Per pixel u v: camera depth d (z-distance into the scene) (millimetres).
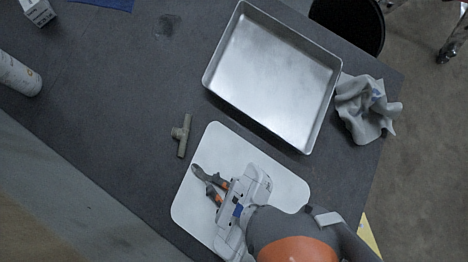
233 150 694
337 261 407
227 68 742
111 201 640
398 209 1528
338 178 680
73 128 716
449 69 1703
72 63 756
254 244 477
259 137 704
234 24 756
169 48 761
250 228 496
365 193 671
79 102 731
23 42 771
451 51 1596
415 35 1755
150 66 750
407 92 1674
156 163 693
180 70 747
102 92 736
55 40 771
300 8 1807
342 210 663
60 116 723
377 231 1505
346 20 1328
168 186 681
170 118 718
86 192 577
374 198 1543
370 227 1510
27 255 275
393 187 1554
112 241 440
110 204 613
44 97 735
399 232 1503
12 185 388
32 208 366
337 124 709
